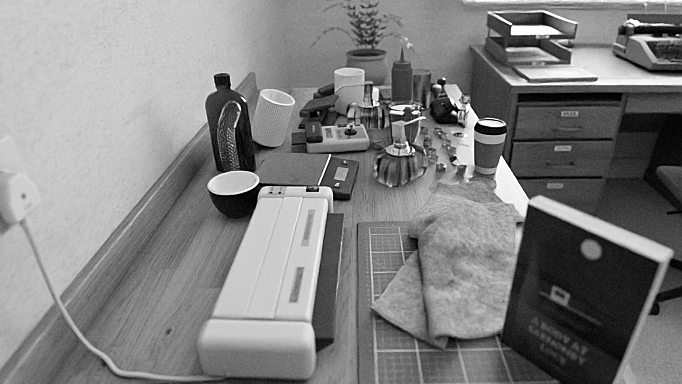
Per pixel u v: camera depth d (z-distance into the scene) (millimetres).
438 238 660
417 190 898
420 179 938
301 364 491
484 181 921
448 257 652
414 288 630
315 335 532
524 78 1634
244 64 1484
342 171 938
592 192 1778
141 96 795
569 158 1713
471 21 2162
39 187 536
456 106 1218
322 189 778
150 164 828
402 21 2178
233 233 789
